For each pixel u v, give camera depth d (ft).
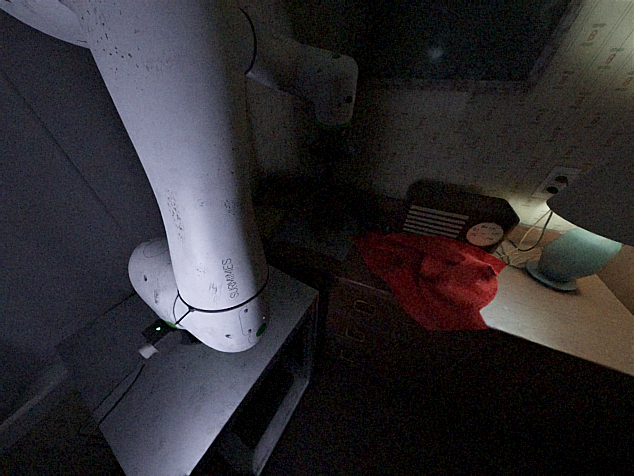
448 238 2.279
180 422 1.210
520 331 1.717
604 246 1.737
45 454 1.976
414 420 3.497
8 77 1.143
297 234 2.712
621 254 2.296
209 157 0.541
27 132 1.265
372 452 3.190
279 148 3.402
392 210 3.092
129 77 0.415
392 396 3.755
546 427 2.661
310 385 3.846
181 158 0.516
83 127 1.432
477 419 2.886
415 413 3.570
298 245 2.536
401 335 2.424
